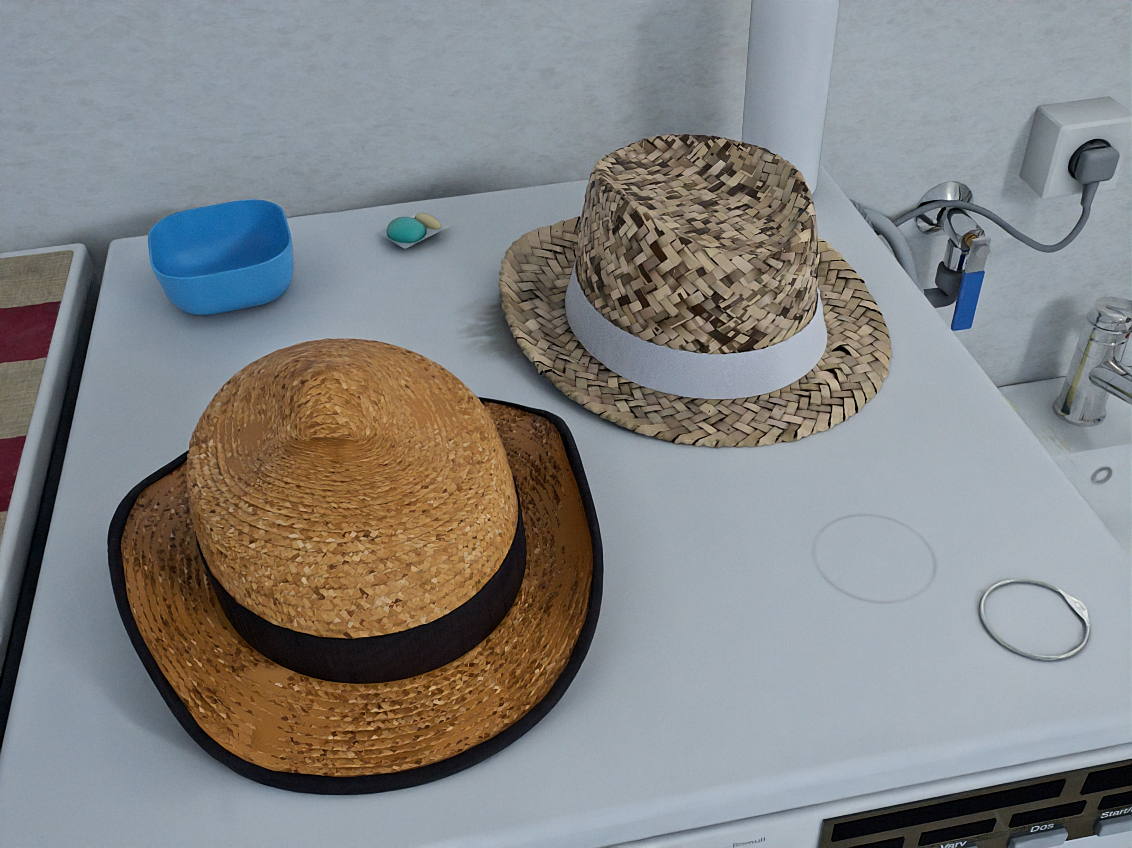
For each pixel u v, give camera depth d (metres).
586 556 0.610
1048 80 1.047
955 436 0.698
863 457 0.687
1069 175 1.063
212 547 0.552
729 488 0.671
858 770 0.529
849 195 1.084
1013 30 1.007
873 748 0.535
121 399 0.756
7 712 0.619
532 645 0.579
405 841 0.507
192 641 0.568
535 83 0.952
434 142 0.968
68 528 0.666
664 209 0.737
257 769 0.531
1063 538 0.631
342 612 0.535
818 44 0.828
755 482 0.674
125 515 0.619
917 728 0.542
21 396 0.761
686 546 0.637
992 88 1.040
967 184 1.103
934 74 1.020
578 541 0.622
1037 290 1.208
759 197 0.740
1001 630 0.584
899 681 0.563
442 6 0.896
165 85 0.894
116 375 0.777
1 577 0.641
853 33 0.979
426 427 0.579
